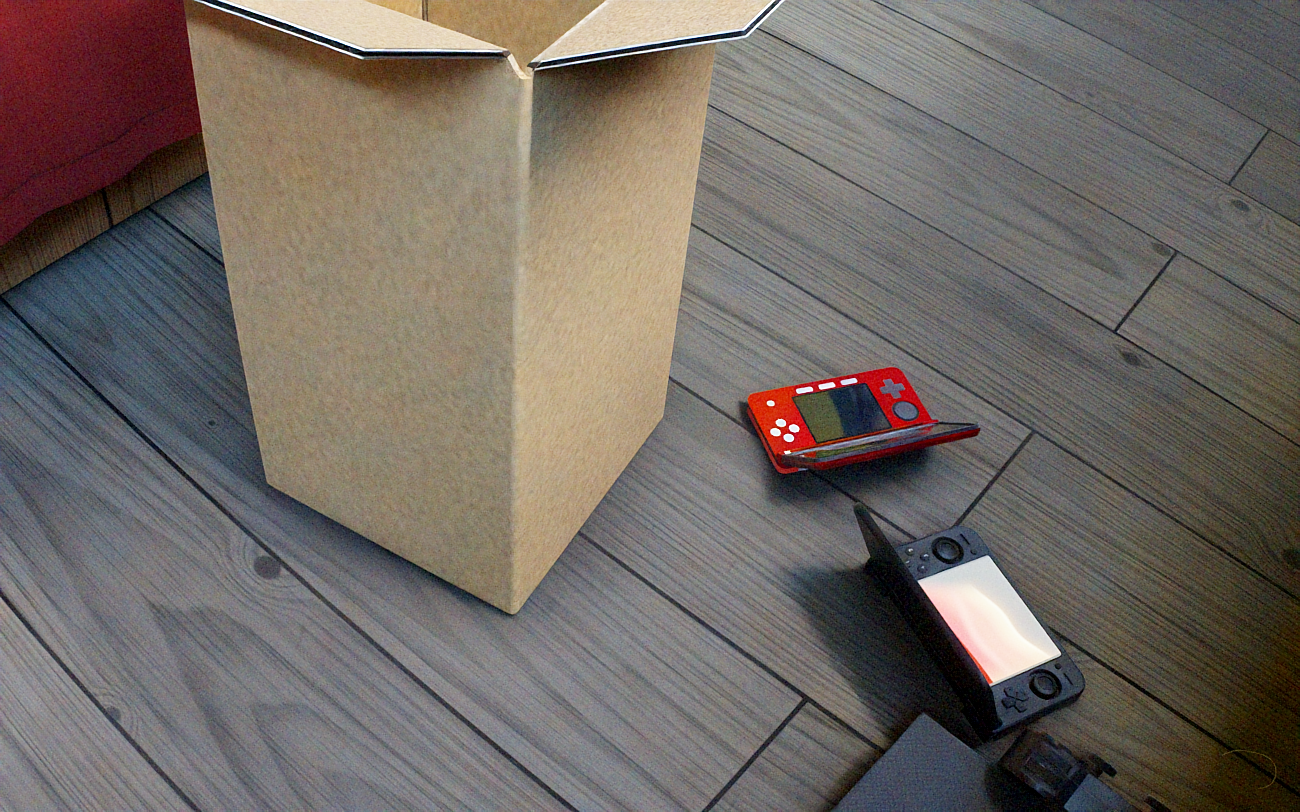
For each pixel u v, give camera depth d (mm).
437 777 768
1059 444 1001
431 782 765
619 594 871
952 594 875
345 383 764
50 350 972
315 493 872
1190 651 876
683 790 778
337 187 650
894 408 994
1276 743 828
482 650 832
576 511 873
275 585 849
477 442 736
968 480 967
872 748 808
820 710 824
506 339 663
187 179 1116
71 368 961
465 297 658
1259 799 797
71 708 769
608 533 905
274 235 704
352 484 839
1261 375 1080
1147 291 1140
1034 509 953
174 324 1003
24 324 988
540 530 819
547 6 774
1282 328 1127
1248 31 1523
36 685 776
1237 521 963
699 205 1158
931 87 1332
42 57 844
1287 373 1086
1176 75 1415
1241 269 1180
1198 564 931
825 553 910
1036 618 871
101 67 891
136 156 971
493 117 567
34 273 1025
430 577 866
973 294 1112
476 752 782
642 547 899
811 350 1045
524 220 604
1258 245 1210
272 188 677
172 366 972
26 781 730
